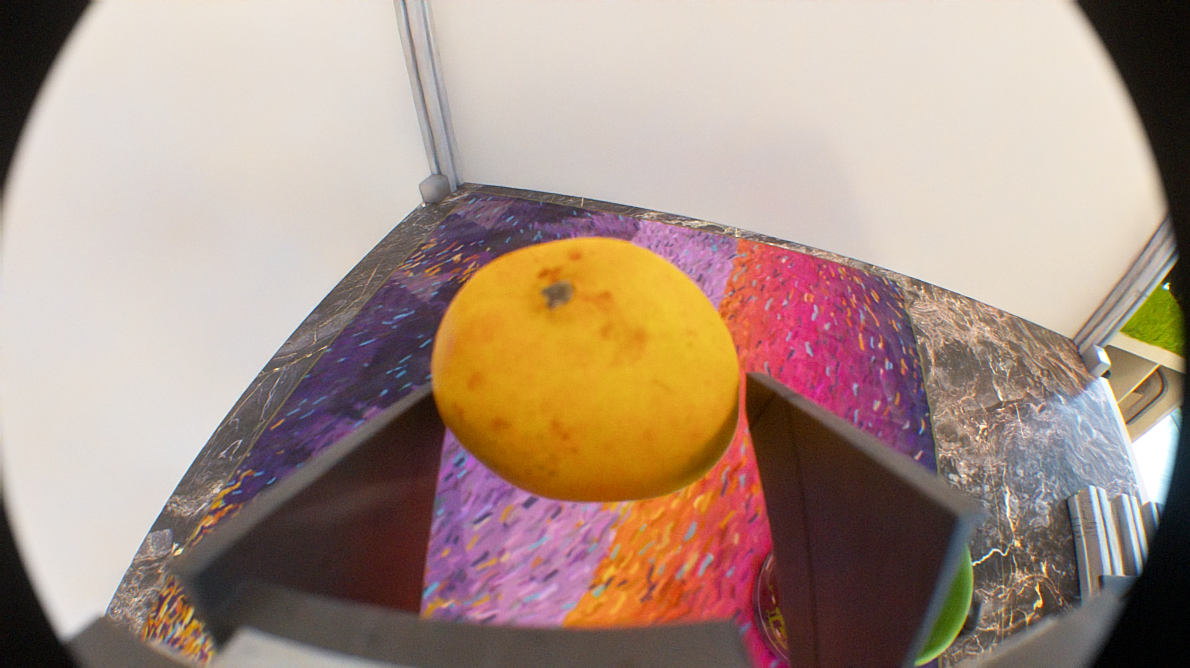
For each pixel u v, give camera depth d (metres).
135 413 0.213
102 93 0.132
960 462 0.258
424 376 0.329
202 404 0.276
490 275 0.084
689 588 0.223
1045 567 0.186
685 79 0.353
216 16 0.184
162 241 0.214
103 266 0.172
